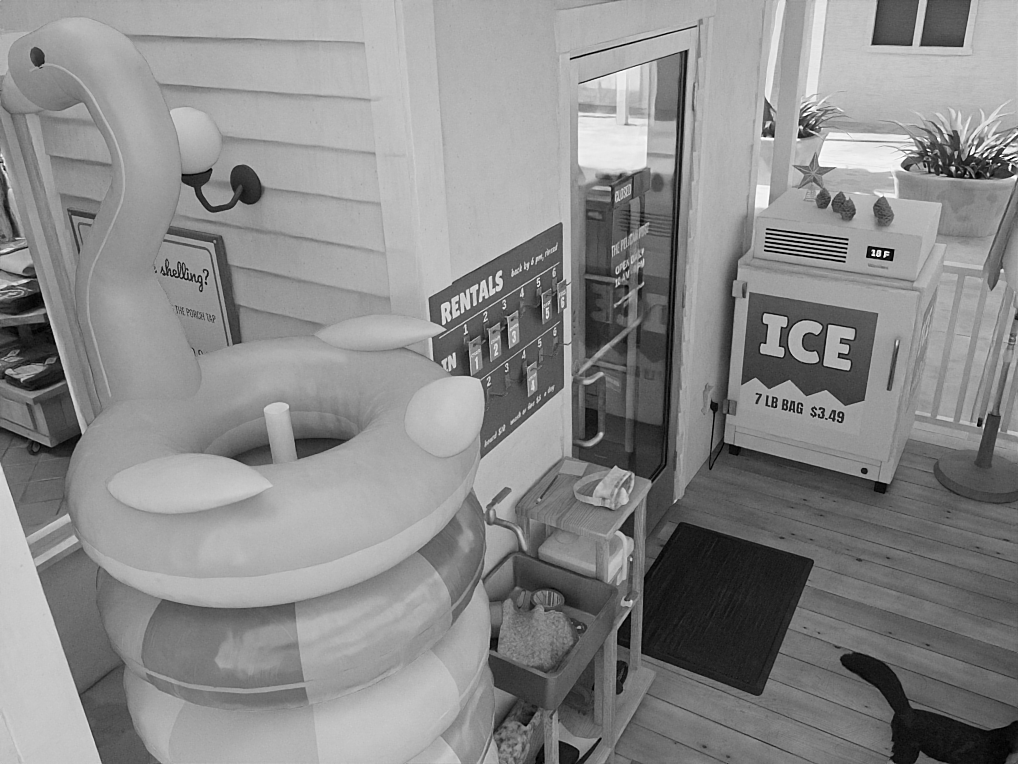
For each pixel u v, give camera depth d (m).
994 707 2.969
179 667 1.368
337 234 2.093
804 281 3.815
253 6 1.961
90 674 3.159
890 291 3.641
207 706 1.416
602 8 2.467
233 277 2.369
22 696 1.321
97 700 3.125
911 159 8.059
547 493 2.657
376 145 1.917
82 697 3.140
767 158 9.006
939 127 7.832
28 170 2.627
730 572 3.629
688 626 3.353
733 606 3.444
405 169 1.900
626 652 3.251
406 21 1.767
